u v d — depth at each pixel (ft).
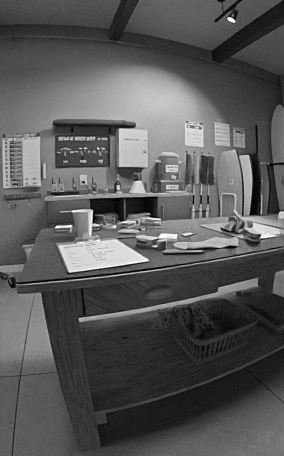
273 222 4.049
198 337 3.469
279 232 3.160
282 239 2.796
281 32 7.507
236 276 2.458
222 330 3.691
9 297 6.498
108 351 3.274
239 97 10.907
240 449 2.156
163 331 3.799
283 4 5.616
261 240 2.785
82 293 1.994
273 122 11.510
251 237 2.777
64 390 1.996
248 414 2.703
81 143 8.777
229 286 7.361
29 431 2.410
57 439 2.358
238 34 8.046
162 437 2.479
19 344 4.386
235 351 3.142
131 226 3.719
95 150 9.002
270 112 11.755
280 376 3.352
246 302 4.621
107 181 9.419
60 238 3.050
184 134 10.204
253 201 10.106
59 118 8.383
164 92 9.583
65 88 8.239
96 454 2.196
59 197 7.448
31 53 7.507
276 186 12.008
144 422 2.743
